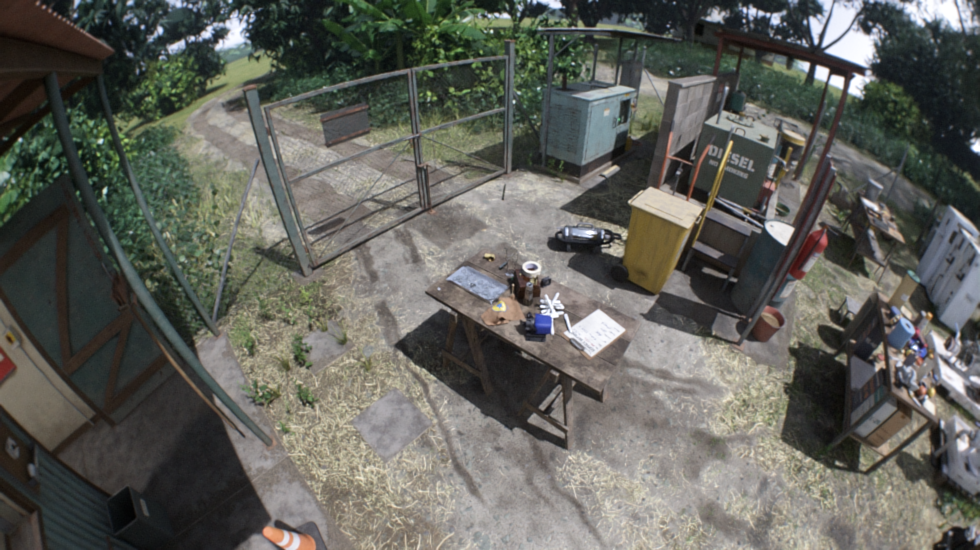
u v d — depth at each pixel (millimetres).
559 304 2085
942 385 2024
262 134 2517
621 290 3392
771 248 2667
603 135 5136
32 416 1233
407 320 3089
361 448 2174
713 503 1817
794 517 1609
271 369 2617
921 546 931
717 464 2023
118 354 1903
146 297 1161
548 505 1916
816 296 3307
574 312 2056
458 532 1787
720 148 3323
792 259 2147
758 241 2866
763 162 3050
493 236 4086
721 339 2883
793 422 2177
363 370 2670
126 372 2000
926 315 1610
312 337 2894
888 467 1631
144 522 1223
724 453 2078
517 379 2640
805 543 1442
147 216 1940
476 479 2050
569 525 1813
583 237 3737
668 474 2015
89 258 1563
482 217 4405
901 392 1351
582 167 5072
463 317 2115
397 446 2197
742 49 5529
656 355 2787
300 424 2269
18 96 365
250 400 2367
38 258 1150
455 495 1966
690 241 3804
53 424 1452
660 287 3229
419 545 1714
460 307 2084
